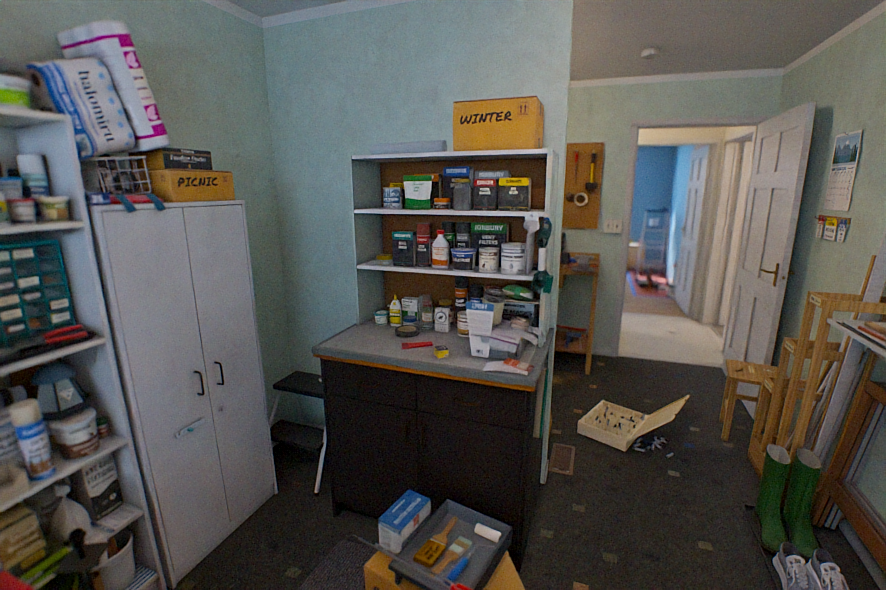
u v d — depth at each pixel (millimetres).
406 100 2035
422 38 1943
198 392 1674
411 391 1695
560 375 3558
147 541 1538
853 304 1706
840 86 2260
